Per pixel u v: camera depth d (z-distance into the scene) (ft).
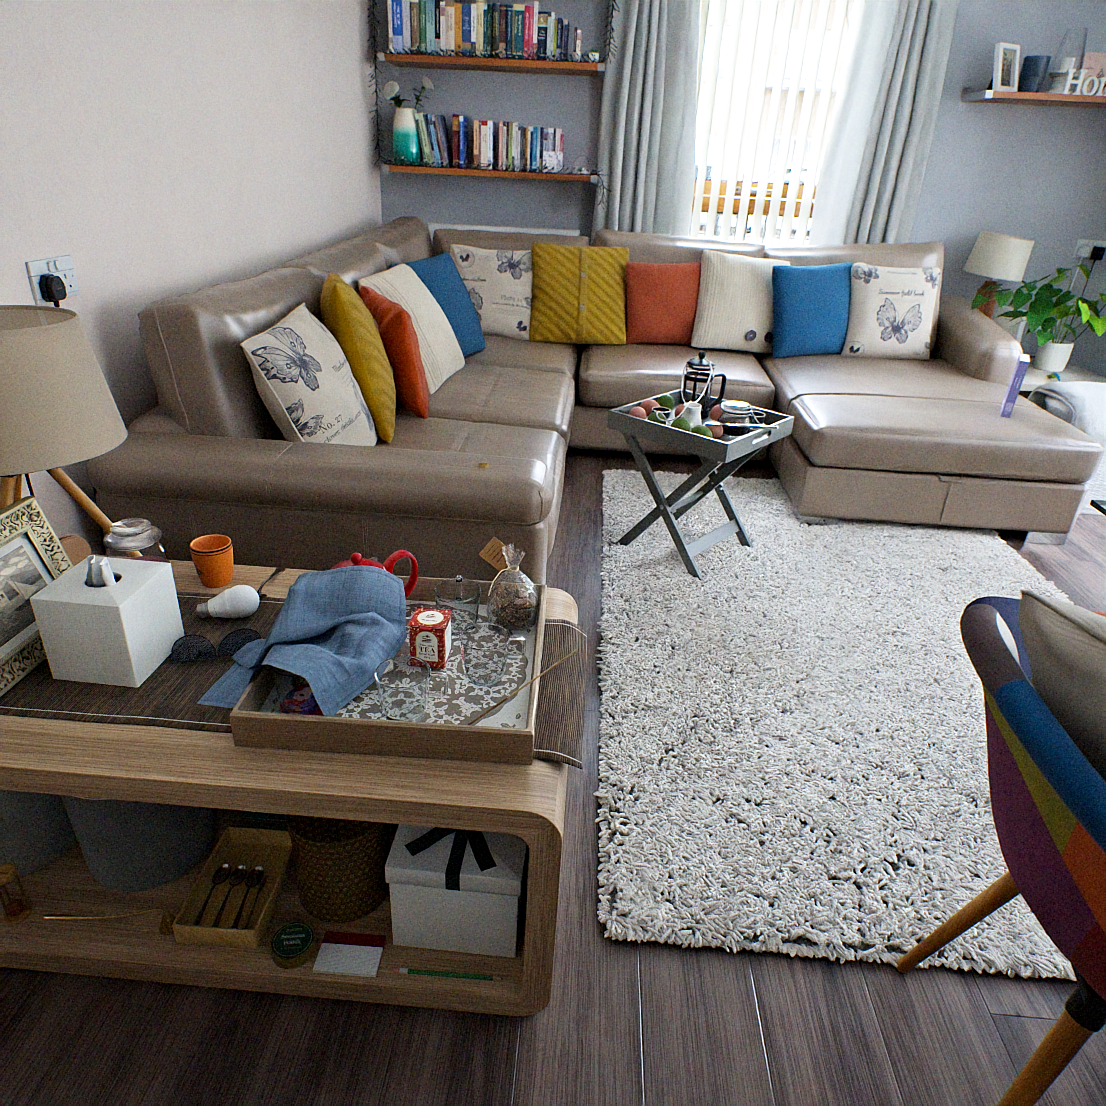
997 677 2.636
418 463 5.782
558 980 4.277
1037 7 11.796
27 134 5.255
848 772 5.762
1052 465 9.228
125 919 4.281
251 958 4.109
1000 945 4.505
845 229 13.202
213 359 6.066
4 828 4.302
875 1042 4.051
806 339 11.942
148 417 6.296
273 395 6.098
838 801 5.491
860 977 4.375
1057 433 9.285
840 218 13.036
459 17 11.781
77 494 4.679
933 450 9.238
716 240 12.410
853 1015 4.175
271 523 5.873
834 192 12.662
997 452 9.194
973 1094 3.842
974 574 8.769
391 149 13.266
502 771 3.606
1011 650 2.828
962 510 9.628
